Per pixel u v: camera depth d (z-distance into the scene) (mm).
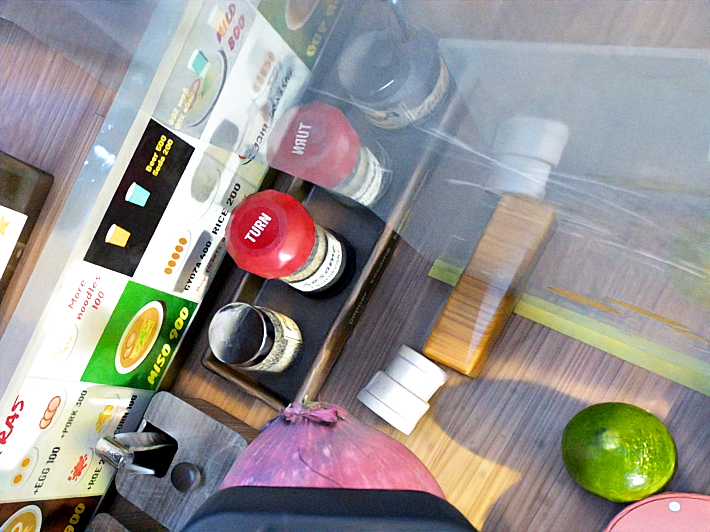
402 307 549
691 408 454
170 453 599
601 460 422
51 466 544
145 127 460
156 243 520
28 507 545
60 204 470
